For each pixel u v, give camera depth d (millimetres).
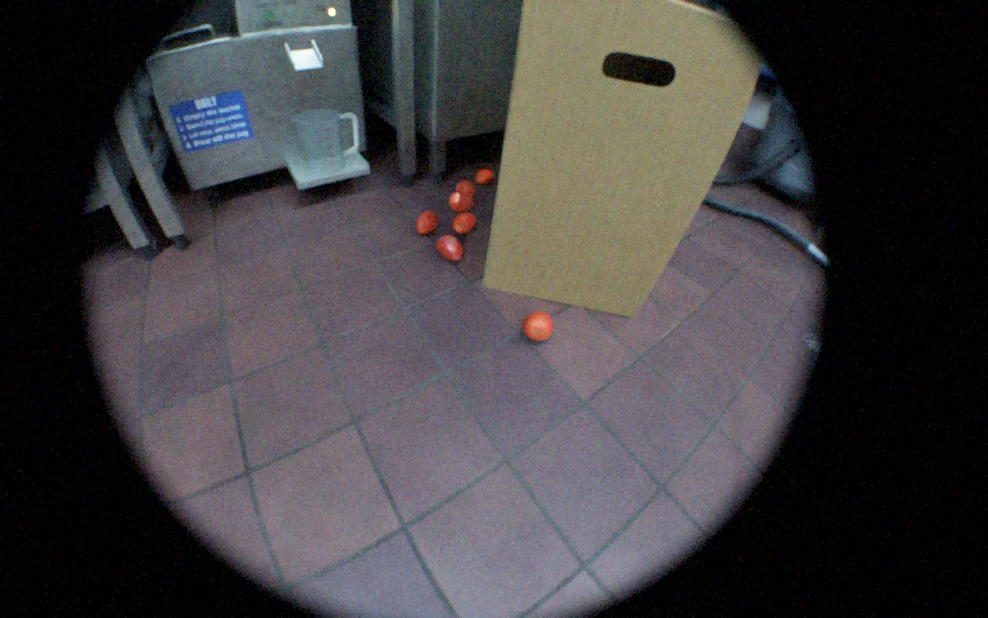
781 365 532
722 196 1053
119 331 521
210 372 484
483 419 459
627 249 523
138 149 536
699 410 472
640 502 376
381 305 612
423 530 352
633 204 472
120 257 673
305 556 320
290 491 372
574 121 421
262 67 703
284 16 669
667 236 489
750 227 909
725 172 1230
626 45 349
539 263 586
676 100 370
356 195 913
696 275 721
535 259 582
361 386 488
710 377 518
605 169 451
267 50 687
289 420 440
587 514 368
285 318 576
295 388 478
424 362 525
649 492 385
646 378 516
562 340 570
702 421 458
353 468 400
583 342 569
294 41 706
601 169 452
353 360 521
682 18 312
